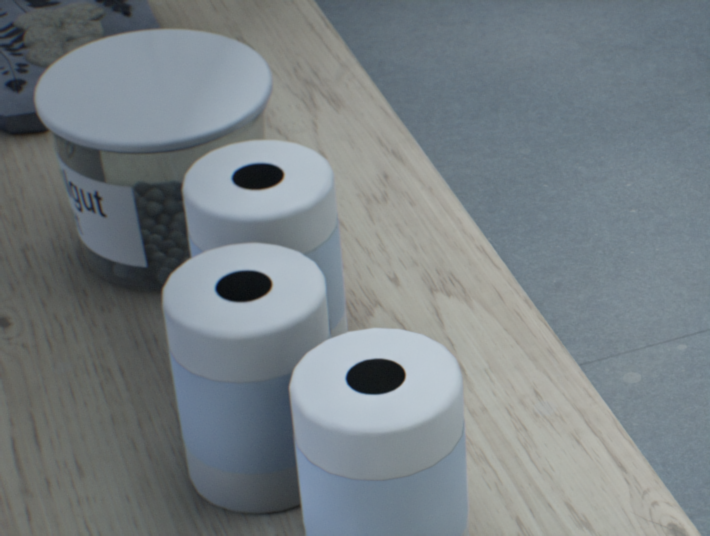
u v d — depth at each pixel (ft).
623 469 2.882
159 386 3.001
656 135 8.668
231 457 2.708
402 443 2.450
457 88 8.942
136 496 2.800
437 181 3.491
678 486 6.795
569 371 3.065
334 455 2.462
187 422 2.716
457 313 3.177
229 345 2.586
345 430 2.433
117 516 2.765
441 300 3.204
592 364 7.331
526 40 9.327
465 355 3.088
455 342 3.115
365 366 2.639
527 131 8.660
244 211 2.809
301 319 2.616
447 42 9.286
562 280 7.759
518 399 3.005
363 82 3.764
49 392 2.981
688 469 6.869
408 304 3.192
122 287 3.204
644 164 8.472
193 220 2.850
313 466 2.499
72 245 3.295
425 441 2.471
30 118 3.549
